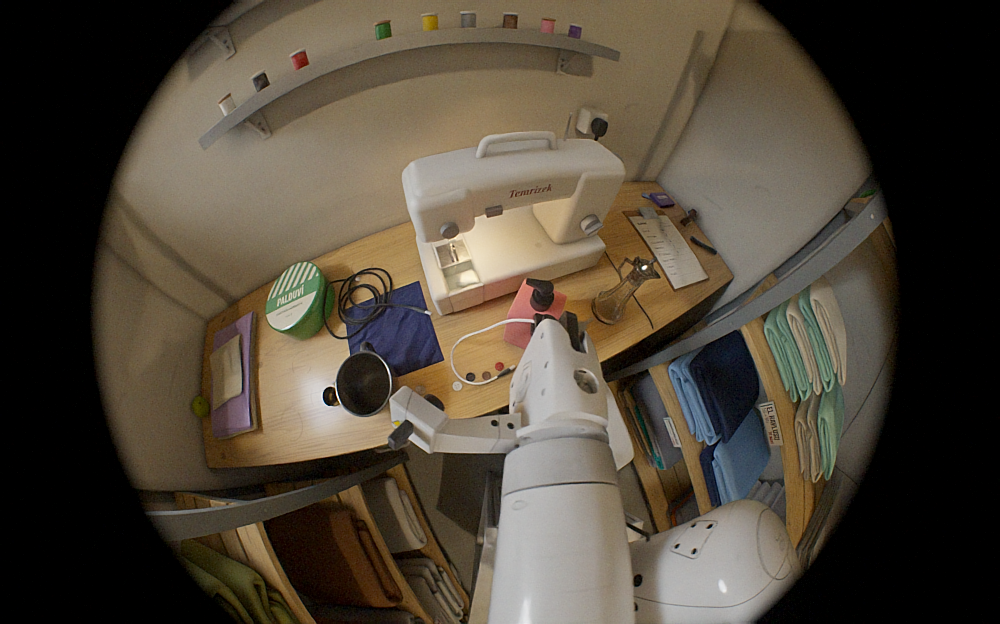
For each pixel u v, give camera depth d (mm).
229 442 301
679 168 656
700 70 294
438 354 453
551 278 515
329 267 538
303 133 274
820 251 122
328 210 458
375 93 282
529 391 170
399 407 124
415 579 476
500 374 433
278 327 381
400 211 570
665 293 535
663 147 621
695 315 837
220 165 195
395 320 480
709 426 511
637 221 644
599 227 410
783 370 262
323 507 447
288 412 372
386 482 776
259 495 387
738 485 375
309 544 322
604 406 135
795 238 303
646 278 354
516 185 298
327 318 469
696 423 556
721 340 563
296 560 275
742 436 459
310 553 307
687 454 547
